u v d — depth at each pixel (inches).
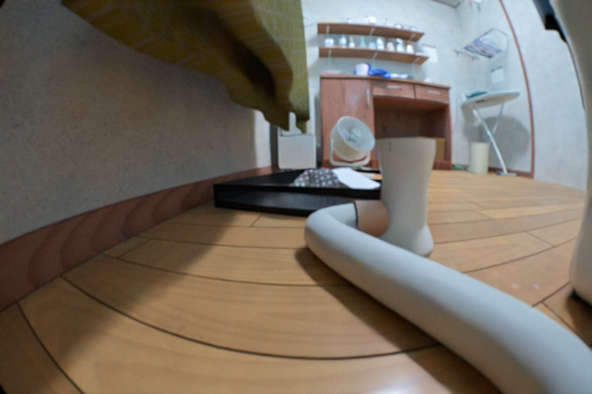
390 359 3.34
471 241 8.45
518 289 4.04
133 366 2.60
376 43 69.37
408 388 2.50
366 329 4.40
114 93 8.15
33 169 3.69
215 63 7.84
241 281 6.81
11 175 2.43
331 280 6.81
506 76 48.06
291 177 31.67
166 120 13.66
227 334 4.29
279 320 4.92
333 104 61.79
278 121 27.08
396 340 3.86
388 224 8.50
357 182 21.44
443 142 62.95
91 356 2.25
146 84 10.74
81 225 6.42
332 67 77.53
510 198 17.20
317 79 79.16
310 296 5.97
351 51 69.69
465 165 79.07
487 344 2.03
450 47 68.41
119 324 3.70
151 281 6.15
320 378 3.11
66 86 4.69
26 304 2.08
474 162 55.31
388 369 3.09
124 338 3.30
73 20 3.27
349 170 24.85
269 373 3.25
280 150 49.18
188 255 8.57
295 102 18.42
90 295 4.39
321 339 4.21
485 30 49.09
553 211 10.35
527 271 4.67
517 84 43.31
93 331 3.03
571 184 25.39
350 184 20.10
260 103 17.07
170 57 6.13
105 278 5.63
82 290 4.46
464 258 7.01
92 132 7.12
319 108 81.55
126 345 3.11
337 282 6.67
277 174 27.66
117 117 8.80
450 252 7.76
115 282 5.57
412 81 57.07
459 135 77.13
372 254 5.46
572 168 24.50
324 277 7.03
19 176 2.90
